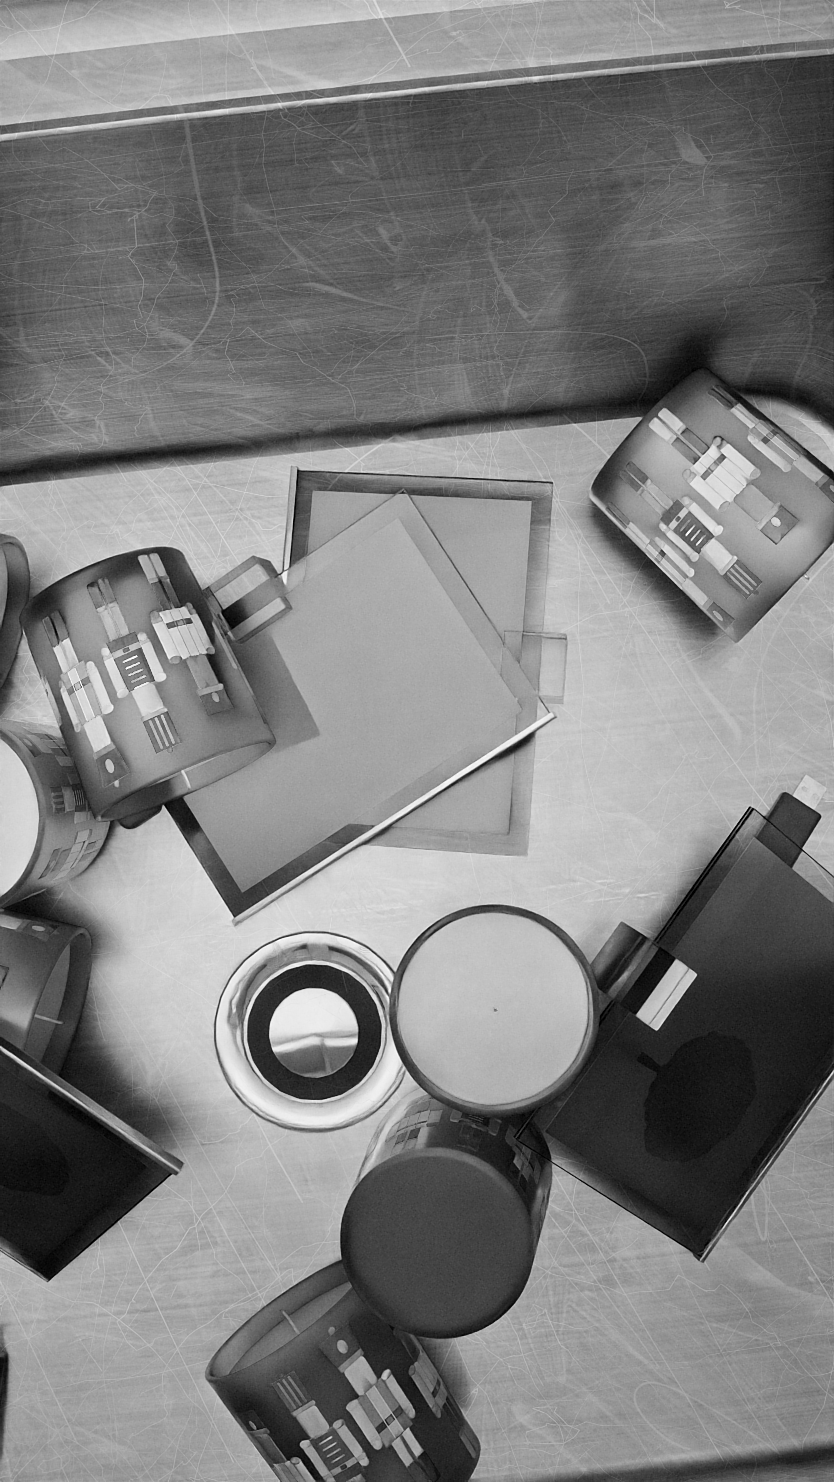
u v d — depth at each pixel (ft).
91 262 1.688
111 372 2.019
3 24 1.404
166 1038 2.319
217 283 1.781
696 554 2.156
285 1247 2.295
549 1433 2.274
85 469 2.382
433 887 2.336
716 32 1.408
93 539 2.378
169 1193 2.302
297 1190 2.302
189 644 2.100
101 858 2.340
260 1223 2.298
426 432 2.385
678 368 2.246
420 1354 2.129
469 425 2.384
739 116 1.518
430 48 1.407
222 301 1.833
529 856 2.339
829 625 2.365
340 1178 2.303
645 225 1.749
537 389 2.272
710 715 2.355
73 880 2.338
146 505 2.382
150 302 1.813
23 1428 2.275
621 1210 2.298
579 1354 2.282
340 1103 2.308
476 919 2.059
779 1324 2.285
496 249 1.772
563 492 2.382
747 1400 2.276
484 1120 2.120
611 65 1.411
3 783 2.049
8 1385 2.280
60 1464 2.271
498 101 1.443
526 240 1.756
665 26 1.408
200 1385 2.280
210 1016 2.322
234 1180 2.303
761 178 1.660
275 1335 2.227
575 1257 2.293
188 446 2.358
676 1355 2.282
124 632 2.071
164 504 2.382
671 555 2.189
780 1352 2.282
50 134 1.412
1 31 1.404
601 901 2.334
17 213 1.556
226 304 1.843
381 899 2.335
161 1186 2.303
